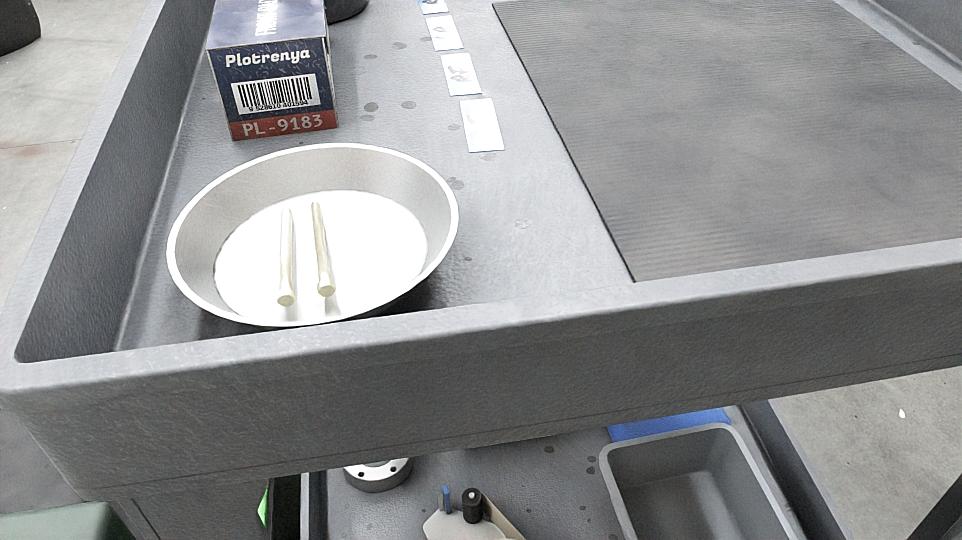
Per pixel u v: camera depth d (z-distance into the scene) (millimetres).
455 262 391
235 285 364
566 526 903
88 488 297
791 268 287
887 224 404
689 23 615
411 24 630
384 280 365
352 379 277
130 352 259
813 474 878
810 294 286
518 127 495
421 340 264
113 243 366
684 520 903
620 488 938
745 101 512
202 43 604
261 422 285
